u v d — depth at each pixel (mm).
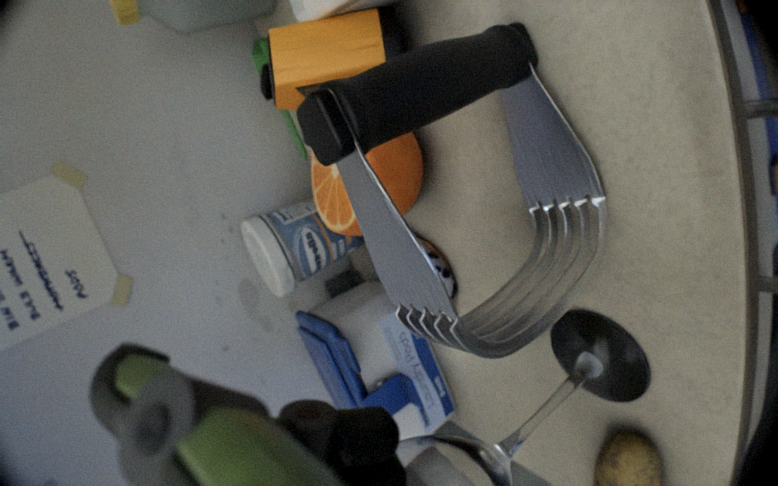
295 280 394
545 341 277
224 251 464
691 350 184
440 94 156
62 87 368
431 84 153
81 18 369
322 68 232
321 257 404
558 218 223
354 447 89
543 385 300
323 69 232
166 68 418
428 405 424
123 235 409
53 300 376
